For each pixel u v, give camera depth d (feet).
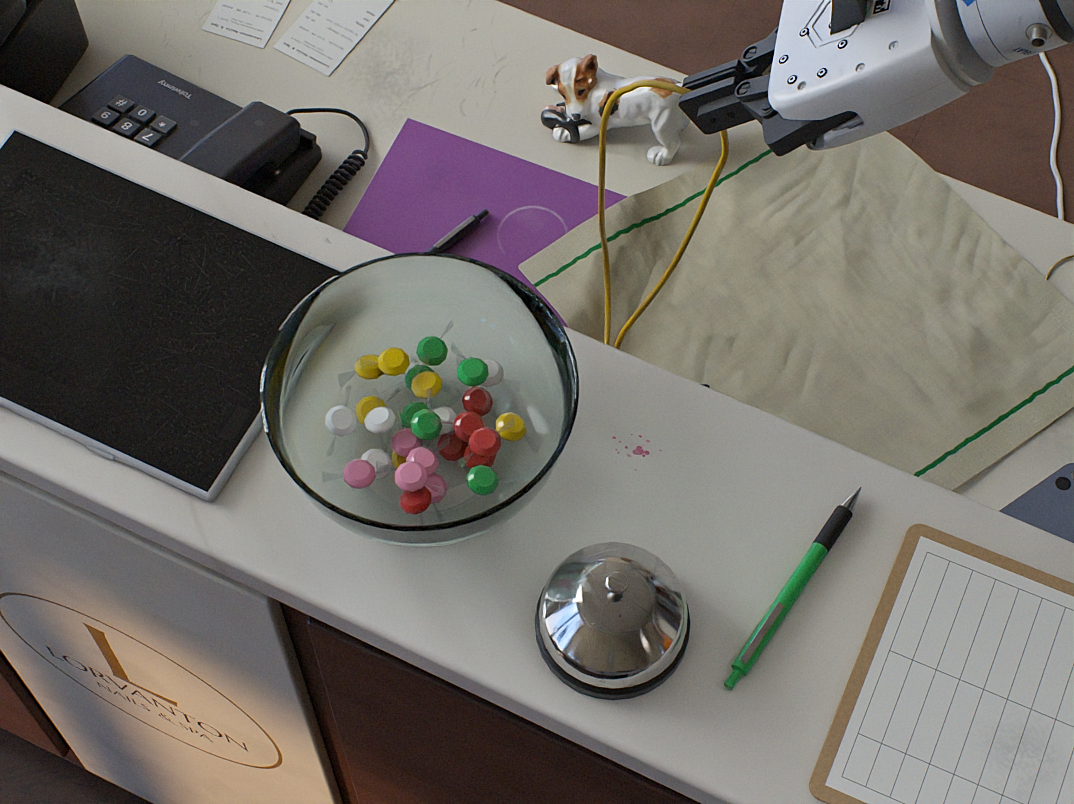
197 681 4.386
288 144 4.730
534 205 4.747
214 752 4.968
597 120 4.855
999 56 3.147
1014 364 4.605
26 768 6.665
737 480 3.402
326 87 5.009
